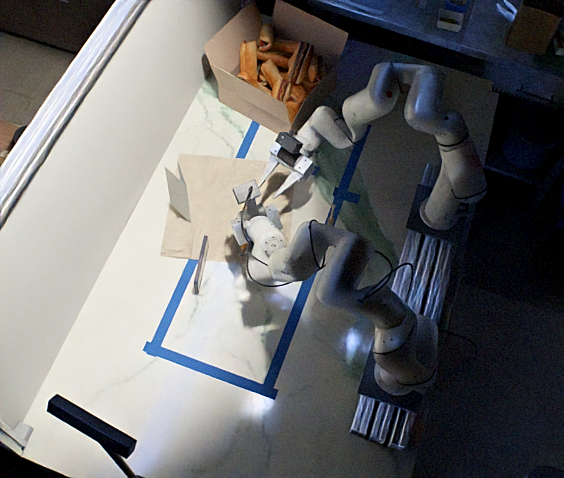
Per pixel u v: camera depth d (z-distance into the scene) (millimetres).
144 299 1985
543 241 3126
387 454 1792
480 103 2433
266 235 1724
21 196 1421
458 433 2693
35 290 1626
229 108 2362
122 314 1958
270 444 1792
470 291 3017
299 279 1519
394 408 1857
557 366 2854
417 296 1995
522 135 2909
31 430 1764
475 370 2831
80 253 1828
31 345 1698
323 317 1984
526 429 2711
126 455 1105
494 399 2770
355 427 1785
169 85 2089
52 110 1401
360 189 2216
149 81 1919
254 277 1756
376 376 1842
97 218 1869
